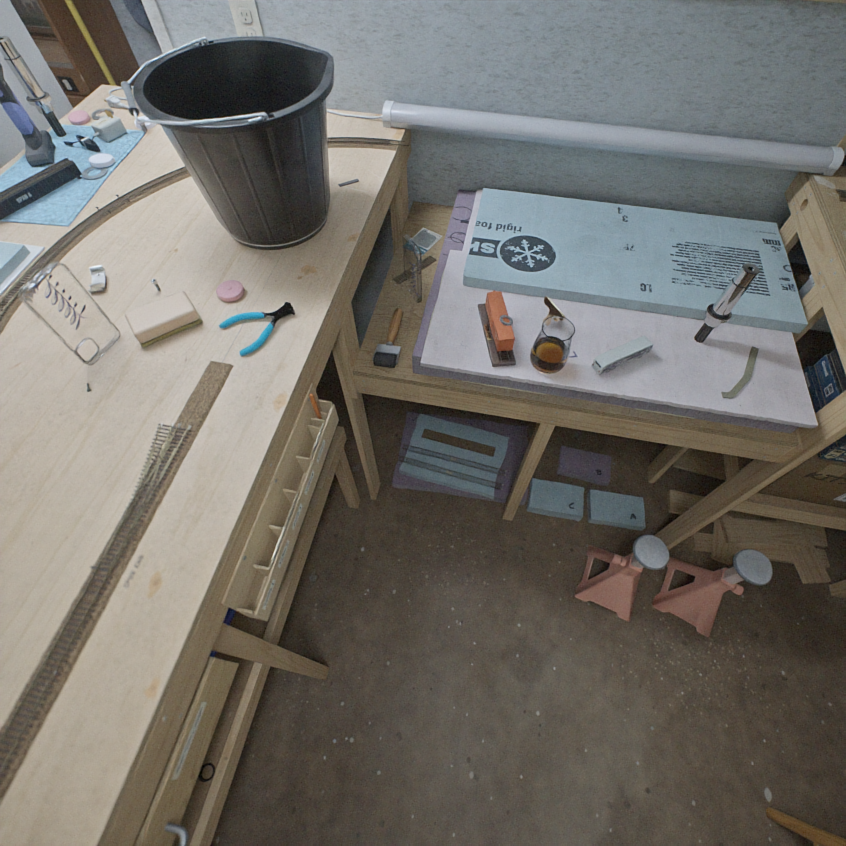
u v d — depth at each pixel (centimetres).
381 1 105.0
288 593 110.0
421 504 178.6
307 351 81.8
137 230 99.1
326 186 93.3
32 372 79.1
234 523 65.4
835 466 105.7
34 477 68.9
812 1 91.7
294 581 112.8
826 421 96.1
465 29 106.3
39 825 48.3
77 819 48.6
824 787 134.0
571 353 103.3
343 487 161.7
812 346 114.0
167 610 59.3
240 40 86.5
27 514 65.9
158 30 118.2
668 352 103.6
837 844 109.7
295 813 130.4
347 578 164.0
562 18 101.3
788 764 136.7
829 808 131.5
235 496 67.5
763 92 105.3
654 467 180.5
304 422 84.1
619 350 98.9
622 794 132.9
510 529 173.6
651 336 106.0
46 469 69.6
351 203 104.4
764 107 107.6
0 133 119.9
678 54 102.6
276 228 90.4
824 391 106.9
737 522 169.5
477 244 117.9
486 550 169.4
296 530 80.9
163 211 102.5
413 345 114.1
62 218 100.5
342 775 134.9
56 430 73.2
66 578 61.3
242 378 78.6
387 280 126.2
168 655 56.6
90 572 61.3
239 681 99.0
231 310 86.9
